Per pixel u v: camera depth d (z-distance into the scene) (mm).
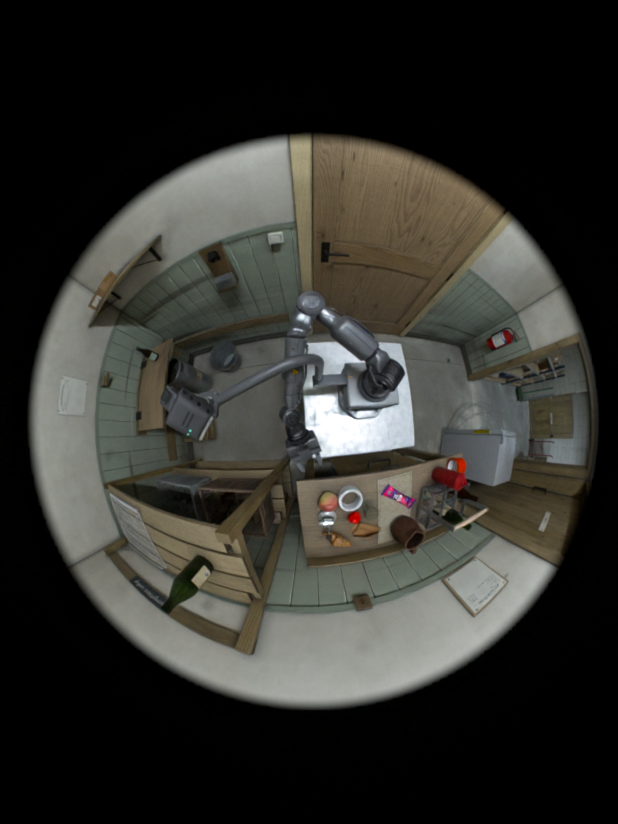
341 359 798
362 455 1355
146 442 899
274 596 417
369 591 411
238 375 1603
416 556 540
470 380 1572
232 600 340
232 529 355
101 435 410
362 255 621
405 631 133
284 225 394
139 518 351
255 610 294
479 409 1588
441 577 327
